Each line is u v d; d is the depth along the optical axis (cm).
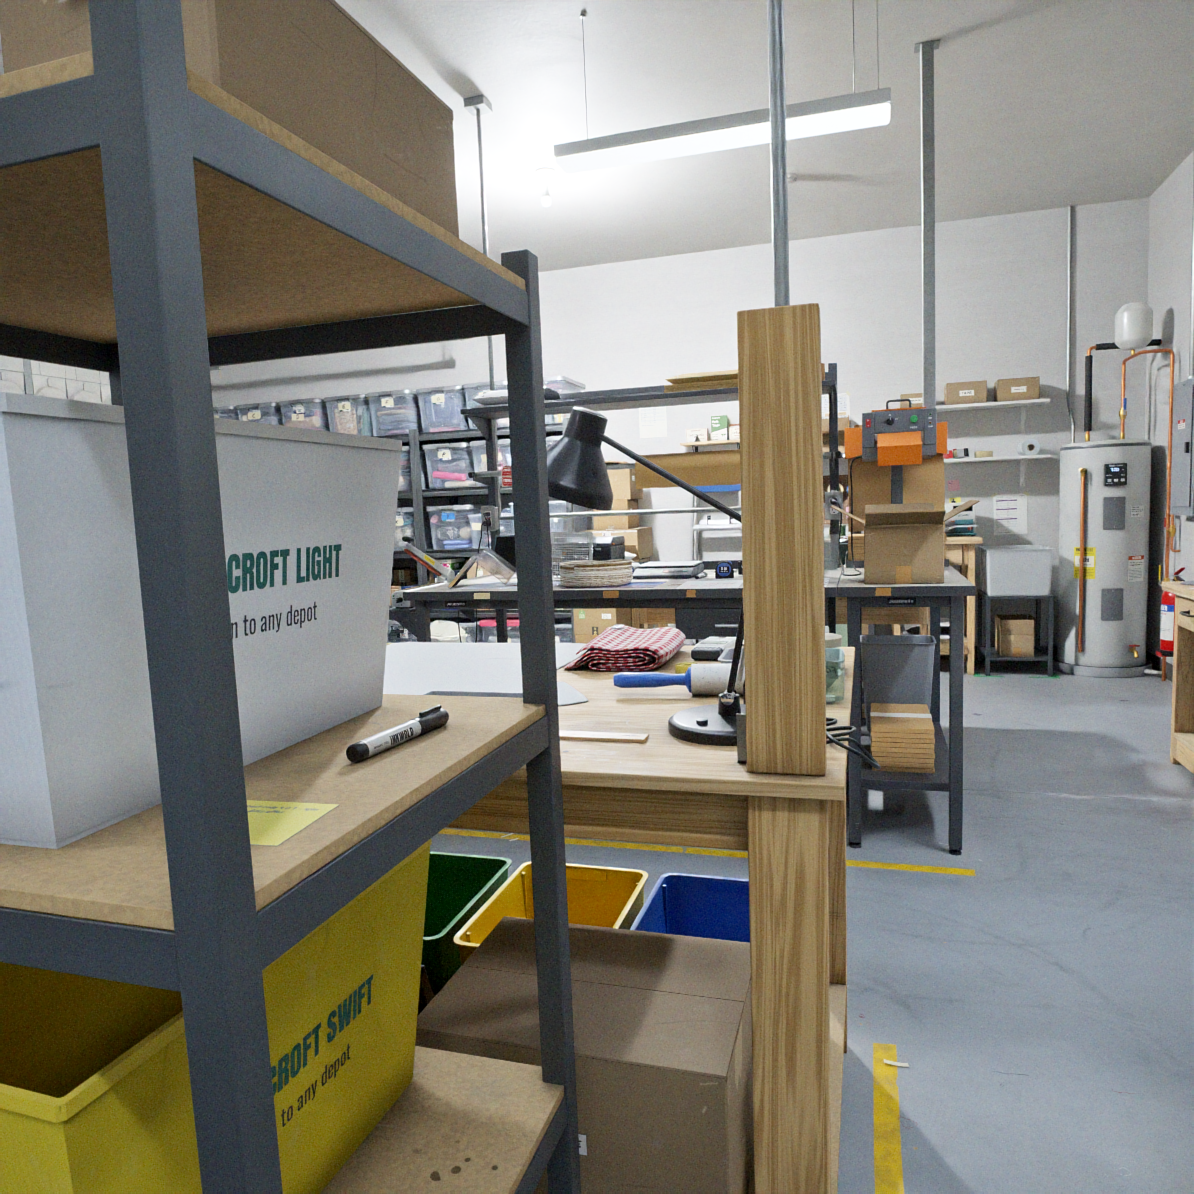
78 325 92.1
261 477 71.0
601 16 328.5
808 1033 101.1
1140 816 313.2
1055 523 595.9
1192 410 471.6
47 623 52.9
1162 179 526.0
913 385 612.7
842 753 106.5
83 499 54.6
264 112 55.7
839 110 300.2
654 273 657.0
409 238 64.0
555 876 92.9
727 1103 111.8
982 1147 157.7
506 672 166.8
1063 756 387.7
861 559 357.9
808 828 98.4
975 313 595.8
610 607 313.1
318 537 79.5
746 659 98.9
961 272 595.4
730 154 465.5
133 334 41.7
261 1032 47.4
